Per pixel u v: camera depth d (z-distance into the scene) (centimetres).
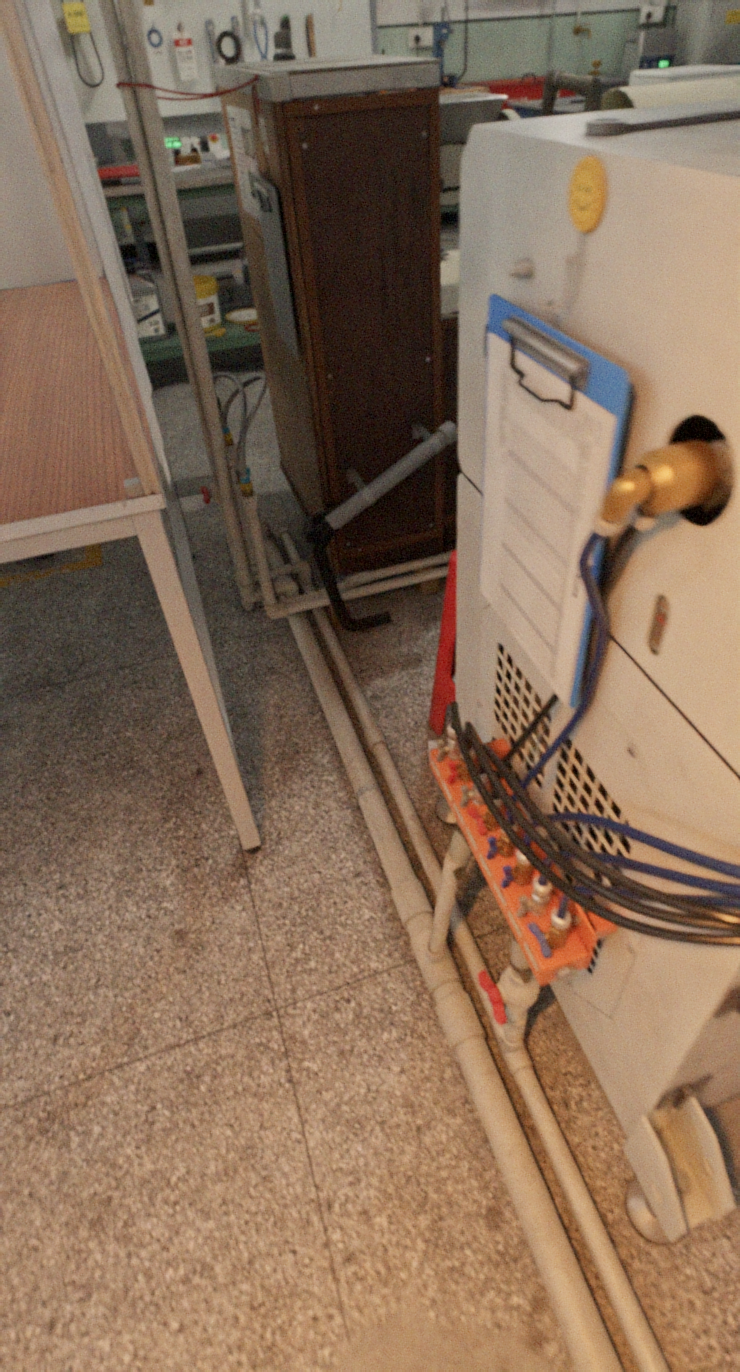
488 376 68.9
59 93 72.9
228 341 320.4
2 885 139.5
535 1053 112.4
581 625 64.2
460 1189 99.8
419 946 121.0
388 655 184.3
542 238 58.3
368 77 130.1
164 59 280.9
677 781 60.2
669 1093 79.7
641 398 51.6
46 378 120.8
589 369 52.7
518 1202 94.7
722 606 49.1
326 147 134.8
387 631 191.5
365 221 144.9
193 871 139.8
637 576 58.0
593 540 52.0
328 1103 108.6
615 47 546.4
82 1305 92.7
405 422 176.0
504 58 527.4
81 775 159.4
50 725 171.5
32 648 193.6
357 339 159.4
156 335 317.9
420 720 166.8
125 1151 105.2
